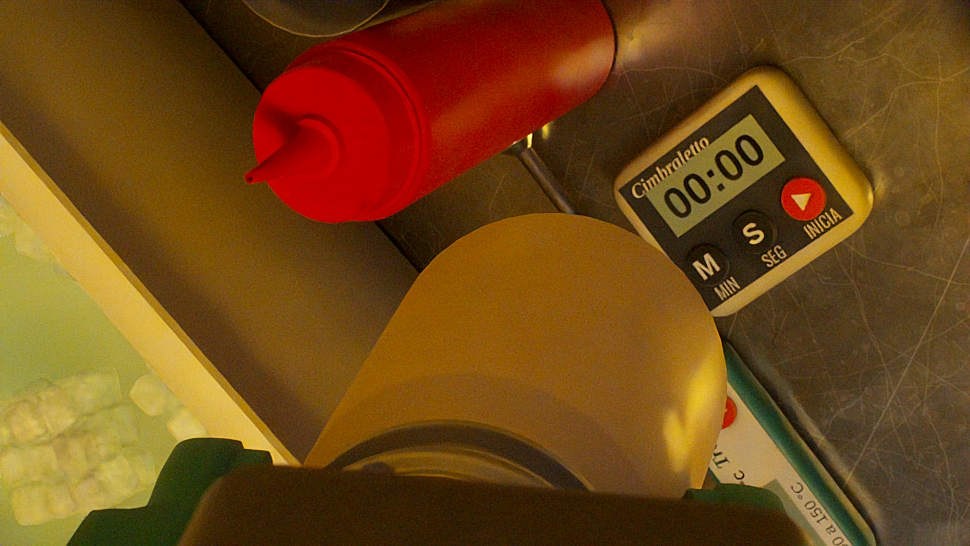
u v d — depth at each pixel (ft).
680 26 1.779
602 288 0.688
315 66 1.342
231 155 1.871
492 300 0.645
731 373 1.830
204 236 1.720
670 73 1.801
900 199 1.737
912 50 1.681
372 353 0.670
